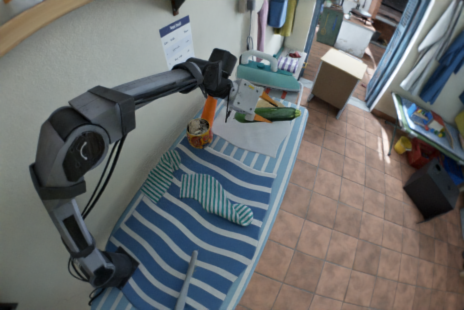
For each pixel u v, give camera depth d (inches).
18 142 7.01
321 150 64.15
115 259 12.53
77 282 13.73
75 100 7.26
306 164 60.69
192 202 18.96
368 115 75.86
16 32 2.52
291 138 23.95
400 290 33.52
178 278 14.46
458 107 45.79
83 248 8.45
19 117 6.72
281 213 51.20
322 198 53.43
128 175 18.79
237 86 17.50
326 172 58.74
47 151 5.63
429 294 29.82
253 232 17.09
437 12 30.40
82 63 9.69
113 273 11.23
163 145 23.46
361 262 40.94
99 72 11.32
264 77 29.37
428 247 39.27
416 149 59.11
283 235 47.50
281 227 48.84
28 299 7.51
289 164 21.66
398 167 58.99
